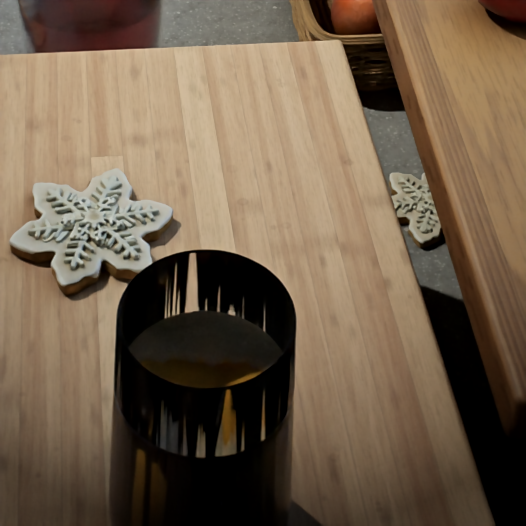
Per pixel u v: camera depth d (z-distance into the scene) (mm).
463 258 613
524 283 588
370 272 628
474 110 690
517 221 621
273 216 657
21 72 744
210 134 707
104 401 557
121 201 648
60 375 567
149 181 674
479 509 523
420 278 893
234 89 741
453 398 569
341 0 1065
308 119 722
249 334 458
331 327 598
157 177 676
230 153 695
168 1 1156
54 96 727
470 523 517
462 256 615
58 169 678
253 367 447
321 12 1144
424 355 587
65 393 560
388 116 1037
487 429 791
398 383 573
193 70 754
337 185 678
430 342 594
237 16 1142
